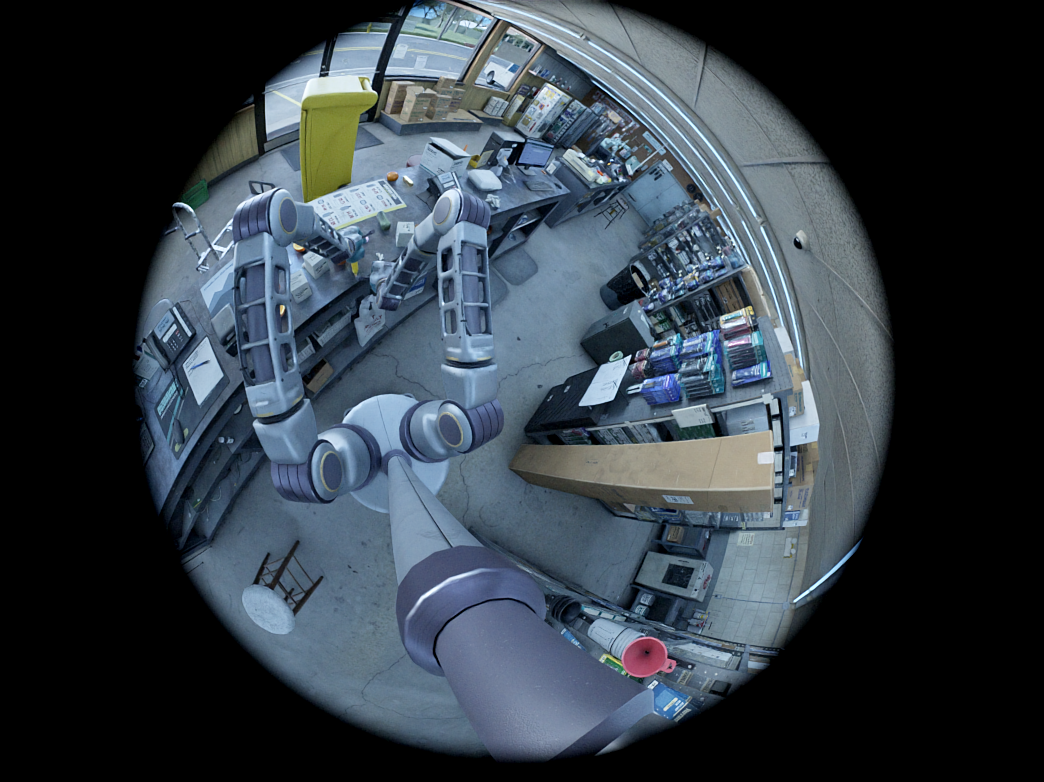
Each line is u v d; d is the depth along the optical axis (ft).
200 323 1.425
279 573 2.201
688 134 4.789
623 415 4.613
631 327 8.045
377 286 2.490
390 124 7.478
